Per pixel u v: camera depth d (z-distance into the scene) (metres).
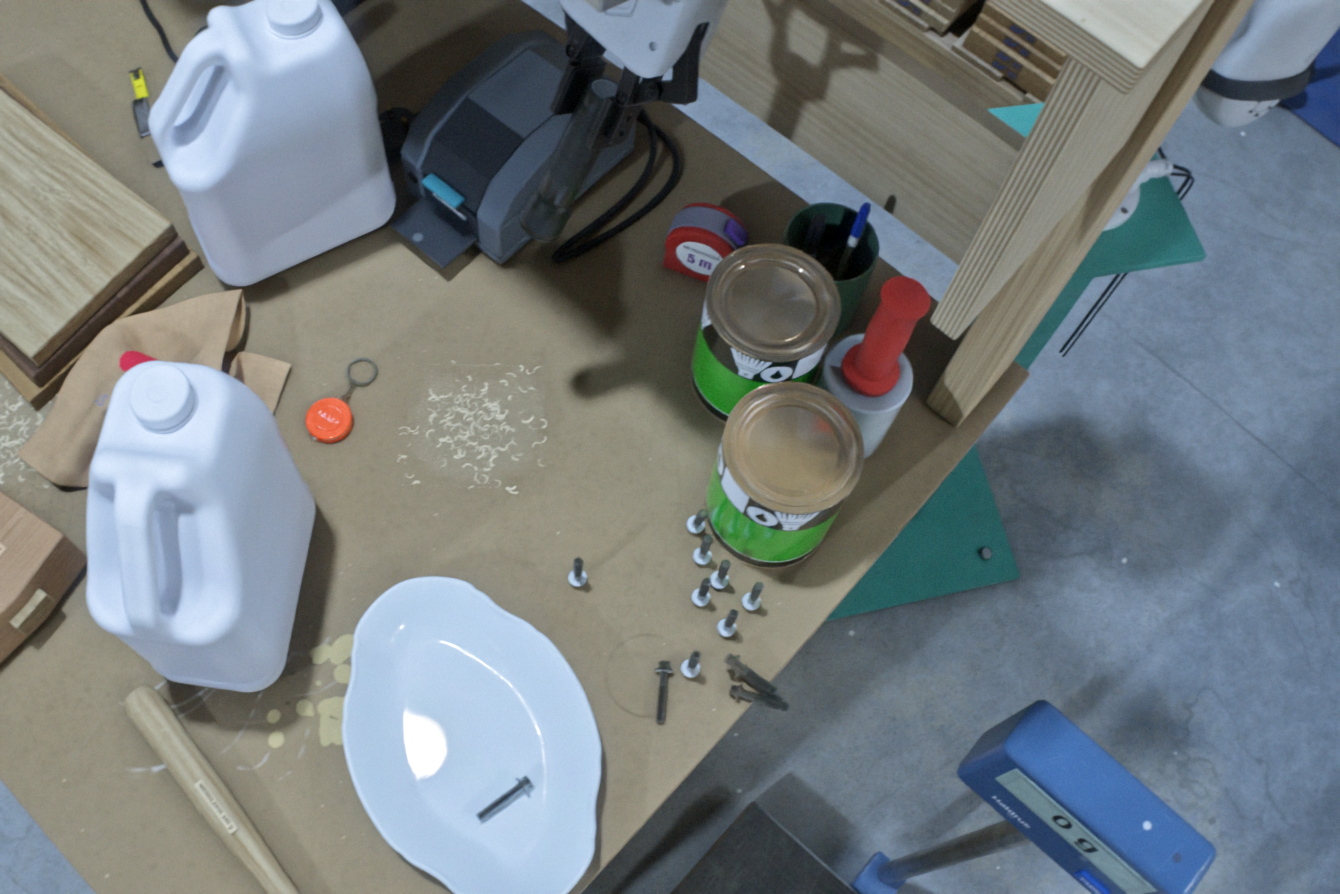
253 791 0.934
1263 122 2.338
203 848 0.917
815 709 1.870
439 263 1.089
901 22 2.298
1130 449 2.043
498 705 0.953
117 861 0.911
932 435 1.055
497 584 1.001
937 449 1.050
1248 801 1.808
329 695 0.964
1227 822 1.796
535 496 1.030
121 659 0.973
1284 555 1.969
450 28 1.228
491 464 1.040
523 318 1.095
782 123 1.040
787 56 0.969
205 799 0.908
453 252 1.094
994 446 2.043
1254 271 2.192
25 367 1.030
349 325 1.092
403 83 1.200
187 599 0.805
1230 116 0.911
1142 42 0.412
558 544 1.014
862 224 0.985
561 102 0.783
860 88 0.933
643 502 1.029
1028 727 1.008
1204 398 2.084
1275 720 1.859
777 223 1.137
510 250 1.105
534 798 0.925
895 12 2.291
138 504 0.740
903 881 1.712
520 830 0.916
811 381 1.011
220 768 0.941
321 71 0.911
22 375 1.050
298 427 1.053
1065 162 0.505
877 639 1.913
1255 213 2.245
